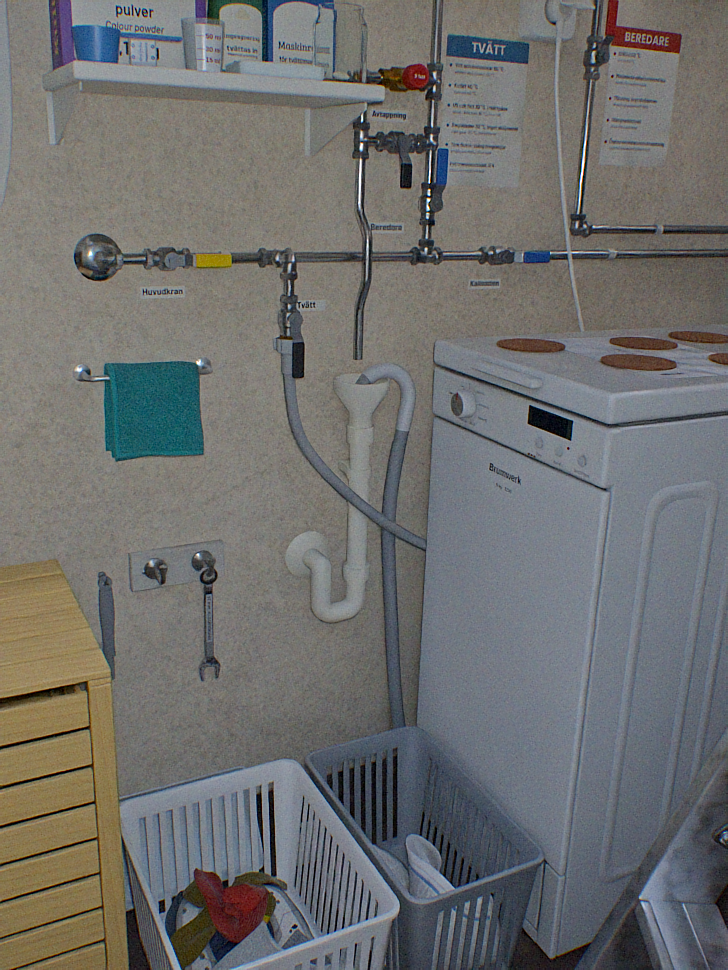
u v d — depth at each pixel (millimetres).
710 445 1174
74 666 961
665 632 1239
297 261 1273
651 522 1163
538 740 1297
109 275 1240
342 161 1349
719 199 1695
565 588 1204
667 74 1562
